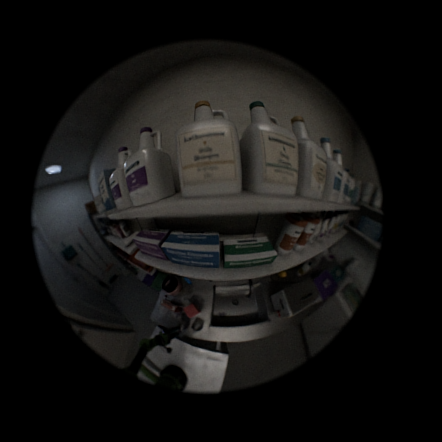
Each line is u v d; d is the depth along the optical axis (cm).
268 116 6.4
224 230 41.6
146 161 13.4
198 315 29.7
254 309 33.8
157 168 16.8
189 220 41.6
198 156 11.5
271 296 29.7
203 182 13.7
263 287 41.0
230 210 11.1
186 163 12.4
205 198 13.2
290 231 20.0
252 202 10.1
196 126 8.6
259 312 28.1
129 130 17.0
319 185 7.0
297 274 33.6
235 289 57.0
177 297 43.1
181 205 11.8
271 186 12.0
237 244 31.6
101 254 67.4
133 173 14.0
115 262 99.6
